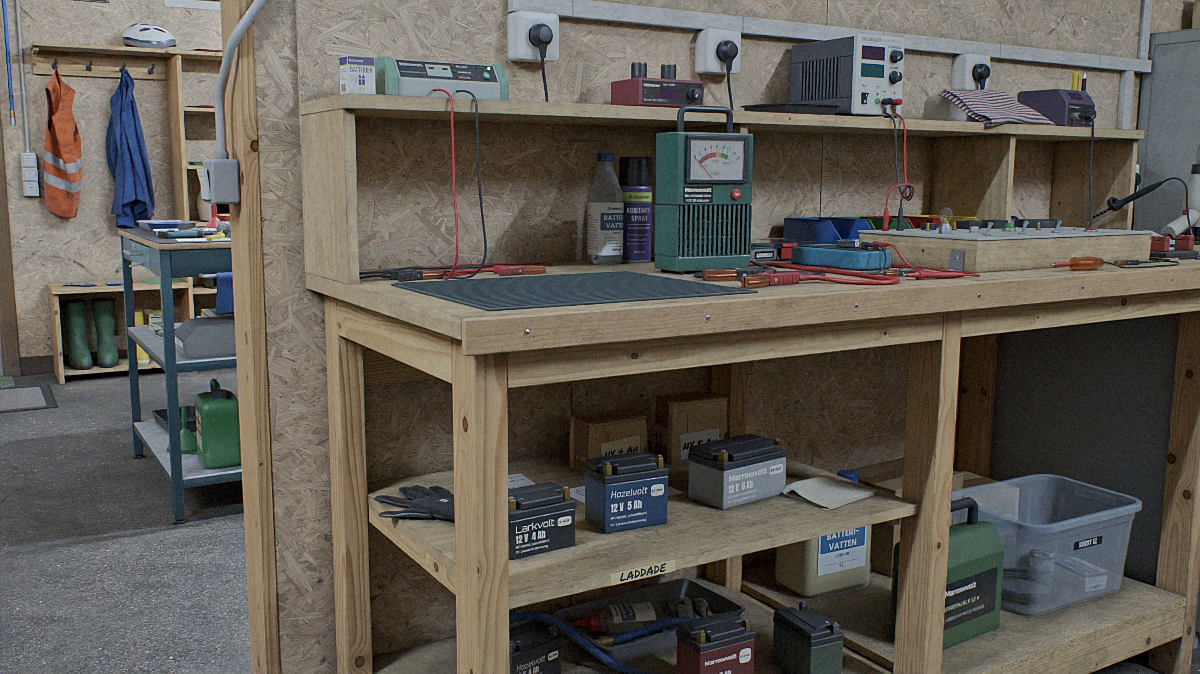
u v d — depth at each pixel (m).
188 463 3.348
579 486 1.849
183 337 3.355
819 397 2.422
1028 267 1.879
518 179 1.932
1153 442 2.286
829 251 1.882
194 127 5.765
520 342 1.244
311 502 1.820
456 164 1.864
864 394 2.497
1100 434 2.393
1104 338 2.368
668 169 1.737
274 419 1.768
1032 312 1.809
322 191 1.641
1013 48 2.561
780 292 1.488
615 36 1.999
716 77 2.135
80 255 5.552
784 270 1.833
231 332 3.240
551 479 1.891
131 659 2.300
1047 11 2.642
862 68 2.053
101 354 5.426
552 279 1.617
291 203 1.736
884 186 2.423
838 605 2.152
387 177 1.801
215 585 2.717
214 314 3.807
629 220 1.962
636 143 2.055
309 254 1.728
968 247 1.814
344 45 1.733
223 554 2.938
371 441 1.864
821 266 1.901
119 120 5.442
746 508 1.732
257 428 1.753
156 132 5.667
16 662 2.281
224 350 3.236
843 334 1.580
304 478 1.808
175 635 2.421
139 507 3.345
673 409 1.976
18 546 2.989
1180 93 2.810
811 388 2.405
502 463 1.301
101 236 5.593
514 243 1.945
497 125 1.896
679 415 1.982
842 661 1.904
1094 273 1.822
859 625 2.057
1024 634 2.019
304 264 1.760
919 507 1.763
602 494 1.601
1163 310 2.018
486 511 1.298
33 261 5.440
